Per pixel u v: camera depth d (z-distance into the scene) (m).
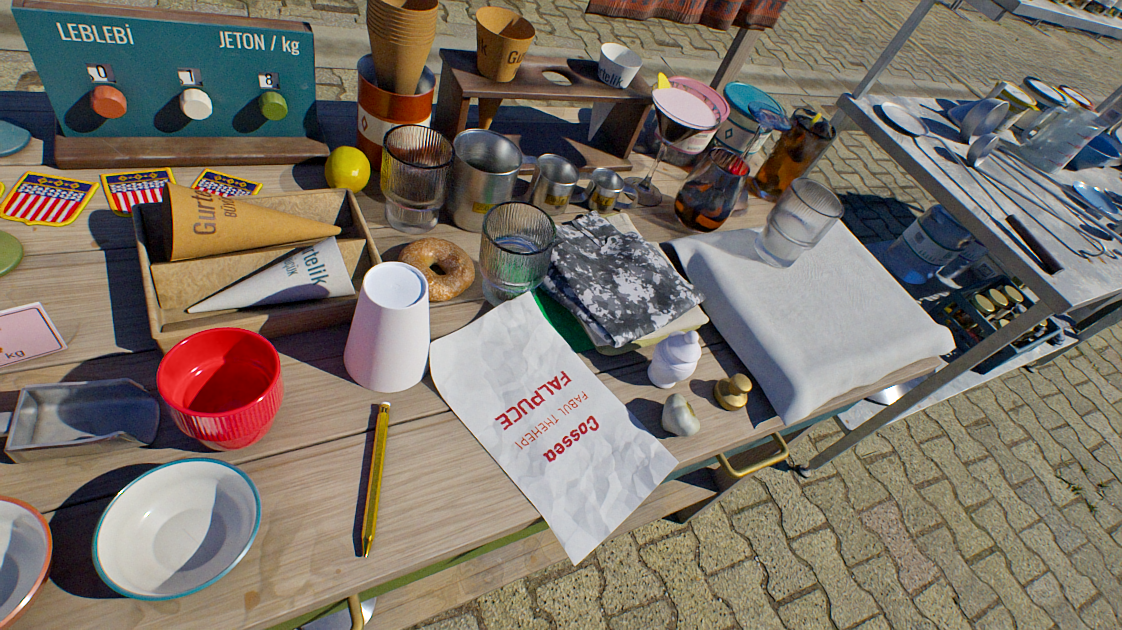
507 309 0.643
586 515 0.541
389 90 0.671
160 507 0.423
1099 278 1.118
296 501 0.466
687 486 1.228
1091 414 2.272
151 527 0.415
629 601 1.237
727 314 0.735
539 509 0.526
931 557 1.574
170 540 0.416
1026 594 1.602
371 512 0.470
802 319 0.756
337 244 0.603
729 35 3.661
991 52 5.840
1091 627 1.602
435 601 0.937
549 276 0.687
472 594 0.962
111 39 0.546
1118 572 1.769
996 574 1.610
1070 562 1.732
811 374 0.689
